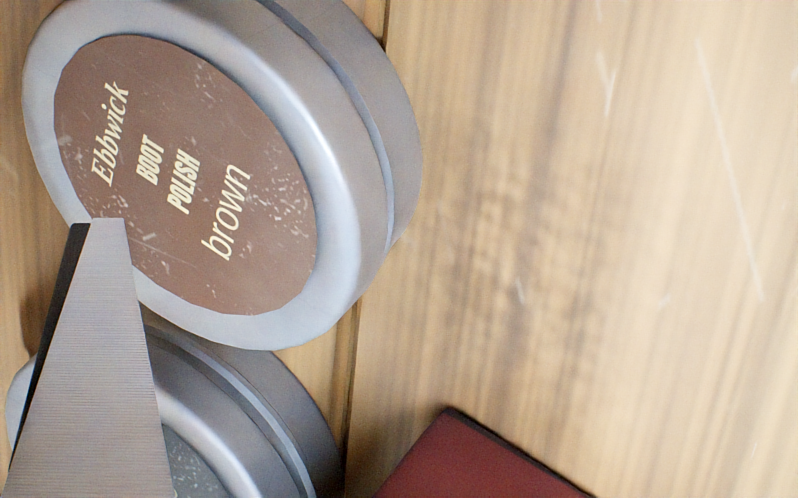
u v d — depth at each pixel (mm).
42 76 382
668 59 335
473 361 405
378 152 365
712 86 333
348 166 354
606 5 335
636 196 356
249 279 383
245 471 419
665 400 381
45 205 454
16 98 437
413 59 366
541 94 355
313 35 357
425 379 416
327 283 371
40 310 480
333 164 352
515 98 358
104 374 149
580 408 396
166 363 424
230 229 377
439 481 400
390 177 367
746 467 380
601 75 345
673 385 378
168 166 377
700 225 352
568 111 353
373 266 372
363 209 359
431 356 411
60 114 386
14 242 469
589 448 401
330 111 352
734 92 331
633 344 378
